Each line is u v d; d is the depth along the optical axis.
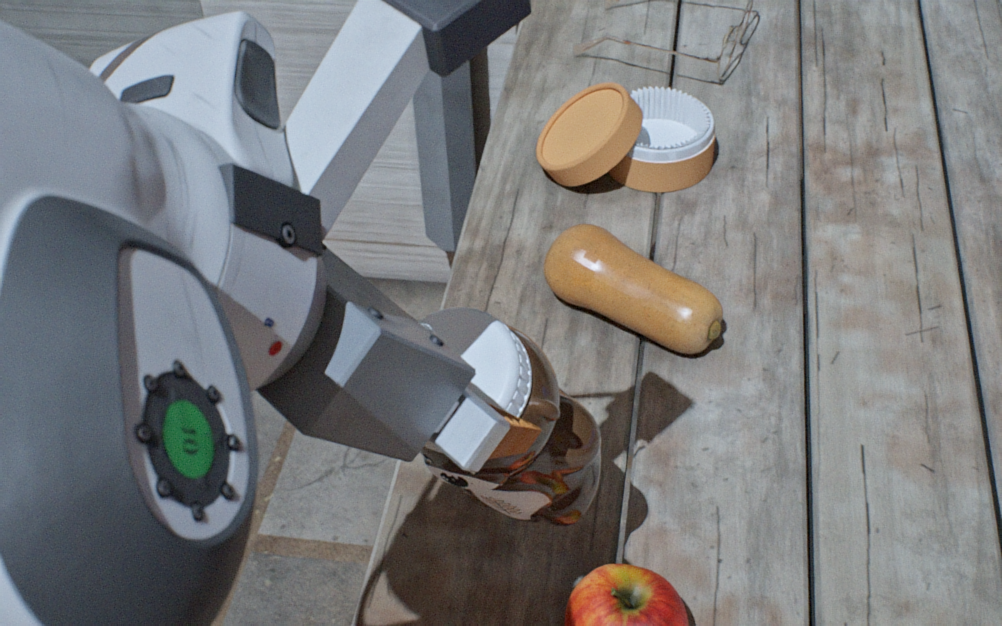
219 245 0.369
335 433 0.445
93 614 0.272
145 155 0.349
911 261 0.965
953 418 0.850
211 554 0.295
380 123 0.429
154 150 0.357
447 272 2.123
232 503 0.306
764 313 0.930
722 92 1.138
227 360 0.322
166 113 0.386
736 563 0.772
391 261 2.126
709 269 0.967
